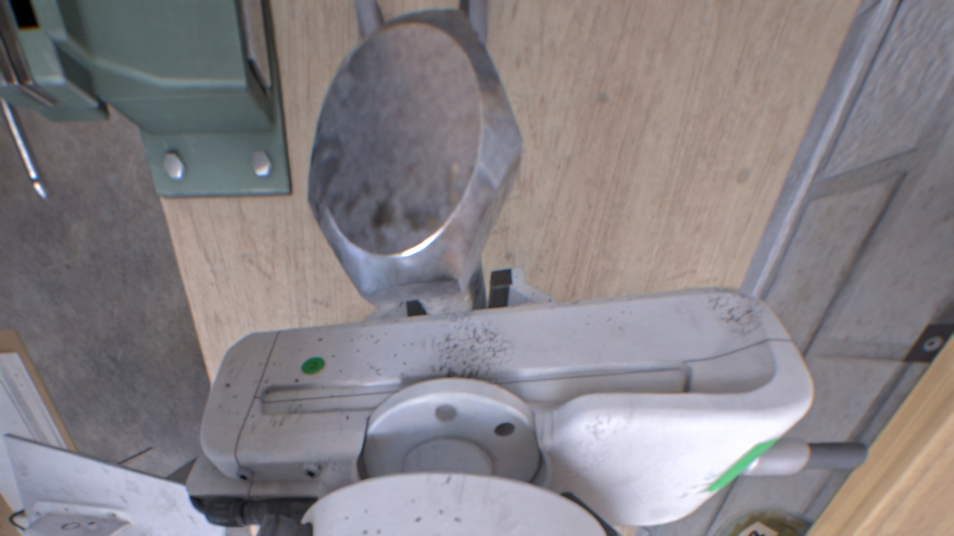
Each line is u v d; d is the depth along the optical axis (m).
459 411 0.098
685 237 0.315
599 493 0.110
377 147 0.074
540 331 0.120
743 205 0.303
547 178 0.297
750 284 0.346
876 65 0.254
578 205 0.306
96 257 1.043
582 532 0.068
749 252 0.320
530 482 0.124
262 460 0.117
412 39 0.067
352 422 0.114
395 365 0.125
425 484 0.066
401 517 0.063
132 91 0.227
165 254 1.034
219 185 0.295
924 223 0.231
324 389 0.129
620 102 0.274
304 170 0.299
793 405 0.082
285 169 0.289
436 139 0.071
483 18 0.239
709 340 0.105
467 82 0.067
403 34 0.067
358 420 0.114
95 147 0.919
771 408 0.082
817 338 0.293
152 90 0.226
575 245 0.320
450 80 0.067
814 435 0.291
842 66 0.274
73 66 0.199
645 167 0.292
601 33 0.256
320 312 0.353
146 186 0.956
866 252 0.262
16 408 1.226
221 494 0.128
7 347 1.174
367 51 0.069
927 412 0.142
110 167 0.938
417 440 0.111
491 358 0.118
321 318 0.356
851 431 0.267
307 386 0.130
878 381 0.252
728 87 0.268
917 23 0.234
